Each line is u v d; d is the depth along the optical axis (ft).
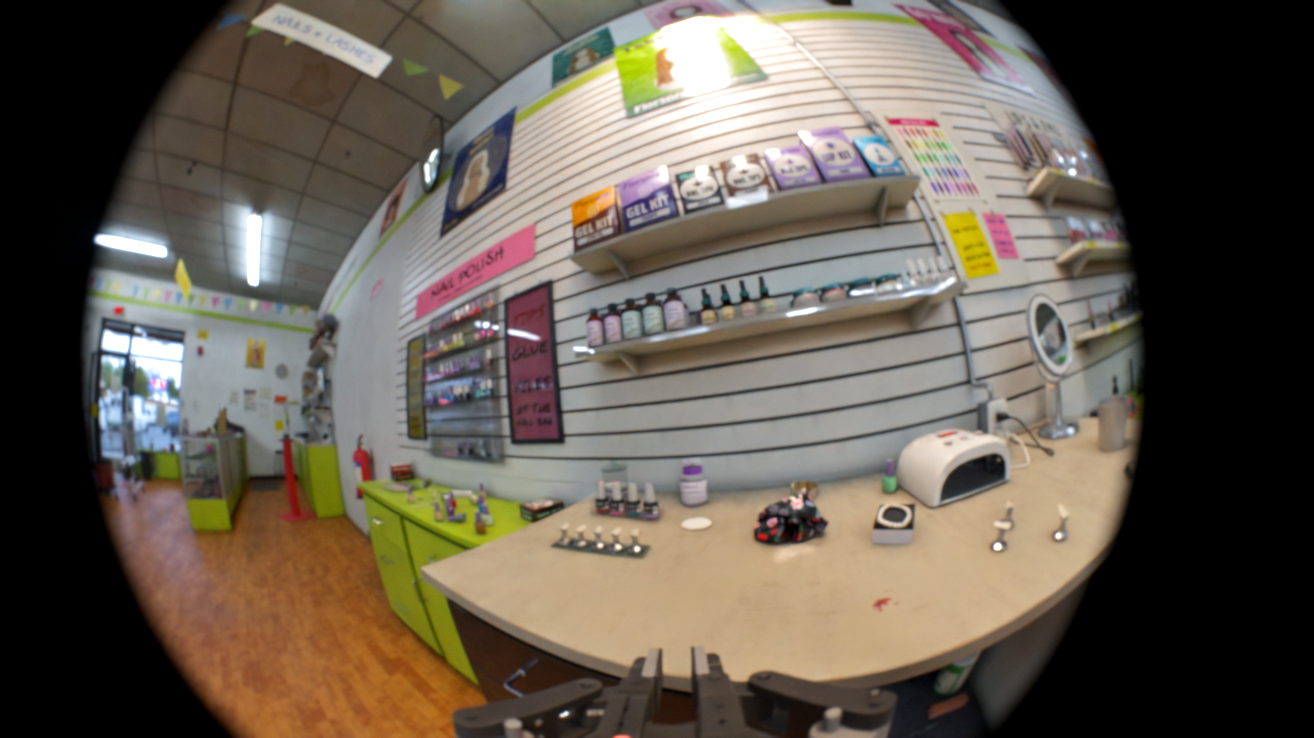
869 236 1.861
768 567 1.008
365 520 6.569
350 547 5.584
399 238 6.348
